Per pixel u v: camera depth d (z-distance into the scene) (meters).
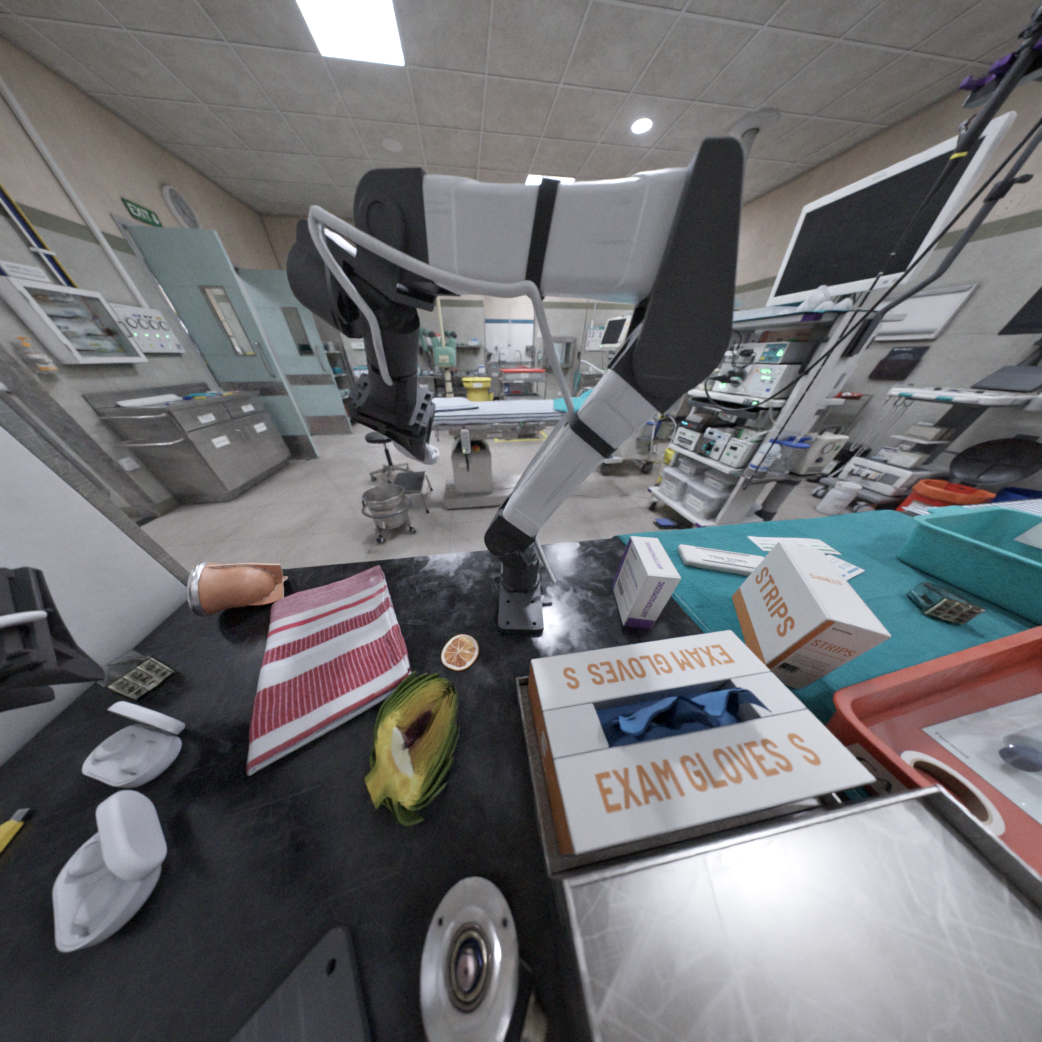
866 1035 0.109
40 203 1.730
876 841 0.152
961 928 0.129
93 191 1.994
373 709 0.287
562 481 0.290
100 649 0.322
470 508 2.333
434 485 2.747
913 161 0.971
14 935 0.176
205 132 2.358
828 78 1.914
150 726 0.274
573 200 0.170
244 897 0.188
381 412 0.321
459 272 0.203
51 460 0.299
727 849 0.150
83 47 1.706
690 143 2.500
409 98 2.052
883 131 2.356
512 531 0.339
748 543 0.534
